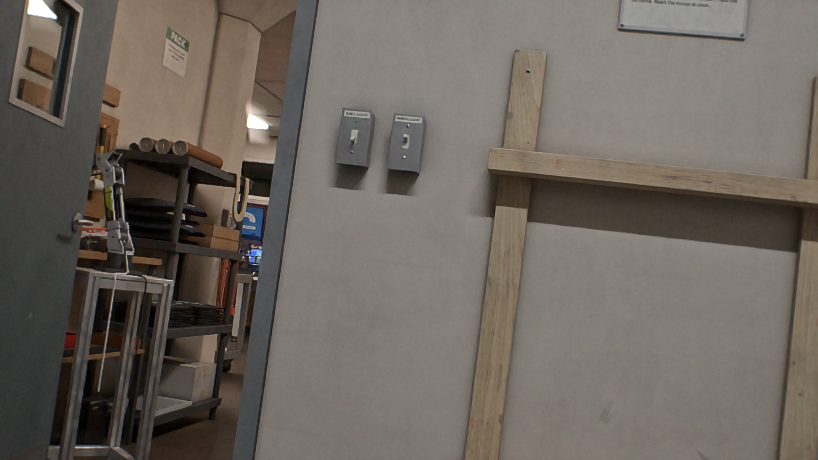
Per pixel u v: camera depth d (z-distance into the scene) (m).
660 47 1.509
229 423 4.724
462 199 1.542
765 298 1.442
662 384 1.457
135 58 4.167
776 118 1.466
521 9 1.556
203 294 5.040
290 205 1.593
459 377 1.513
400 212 1.558
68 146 2.630
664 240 1.478
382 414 1.529
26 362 2.525
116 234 3.086
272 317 1.572
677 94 1.497
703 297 1.459
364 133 1.540
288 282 1.580
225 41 5.090
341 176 1.582
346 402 1.542
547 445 1.478
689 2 1.502
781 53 1.475
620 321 1.478
